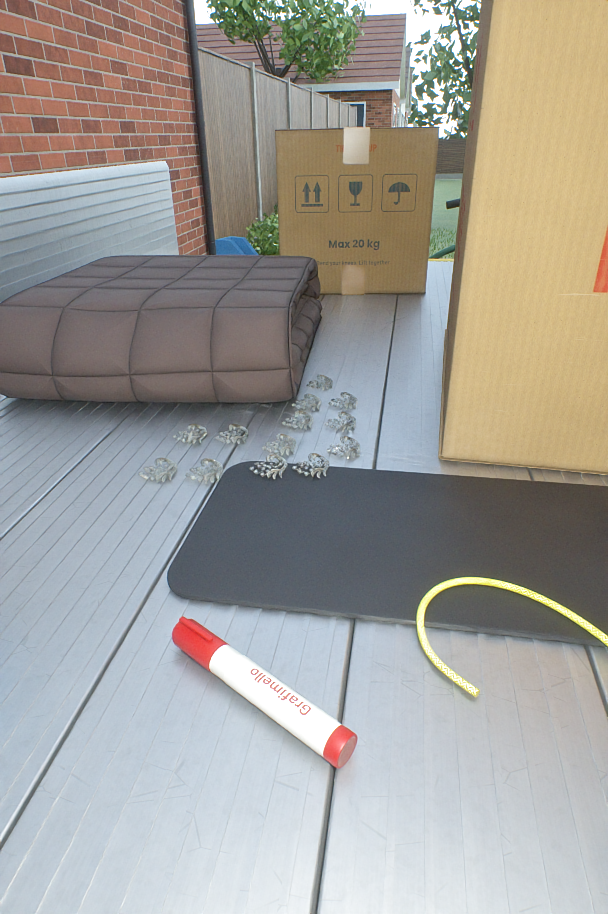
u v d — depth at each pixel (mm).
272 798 294
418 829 280
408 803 290
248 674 338
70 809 291
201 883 260
